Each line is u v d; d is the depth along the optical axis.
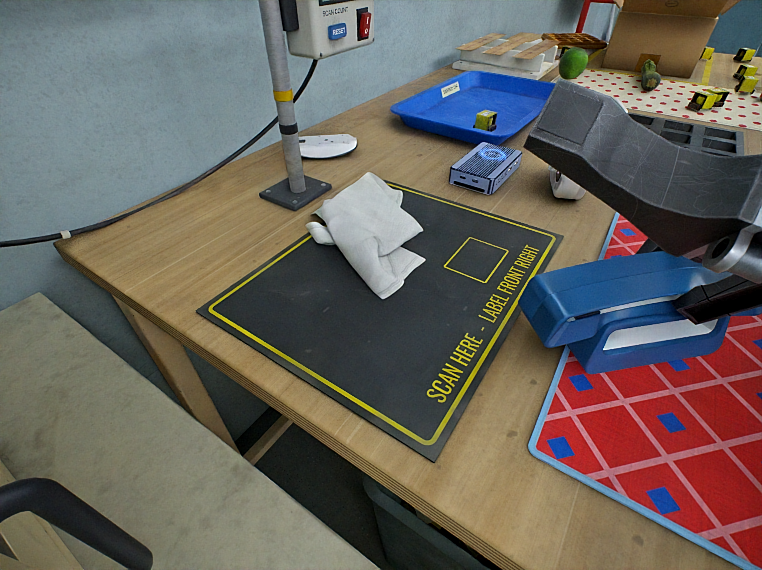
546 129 0.142
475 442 0.291
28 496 0.137
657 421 0.300
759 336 0.364
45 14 0.414
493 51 1.016
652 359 0.334
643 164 0.145
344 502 1.001
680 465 0.275
